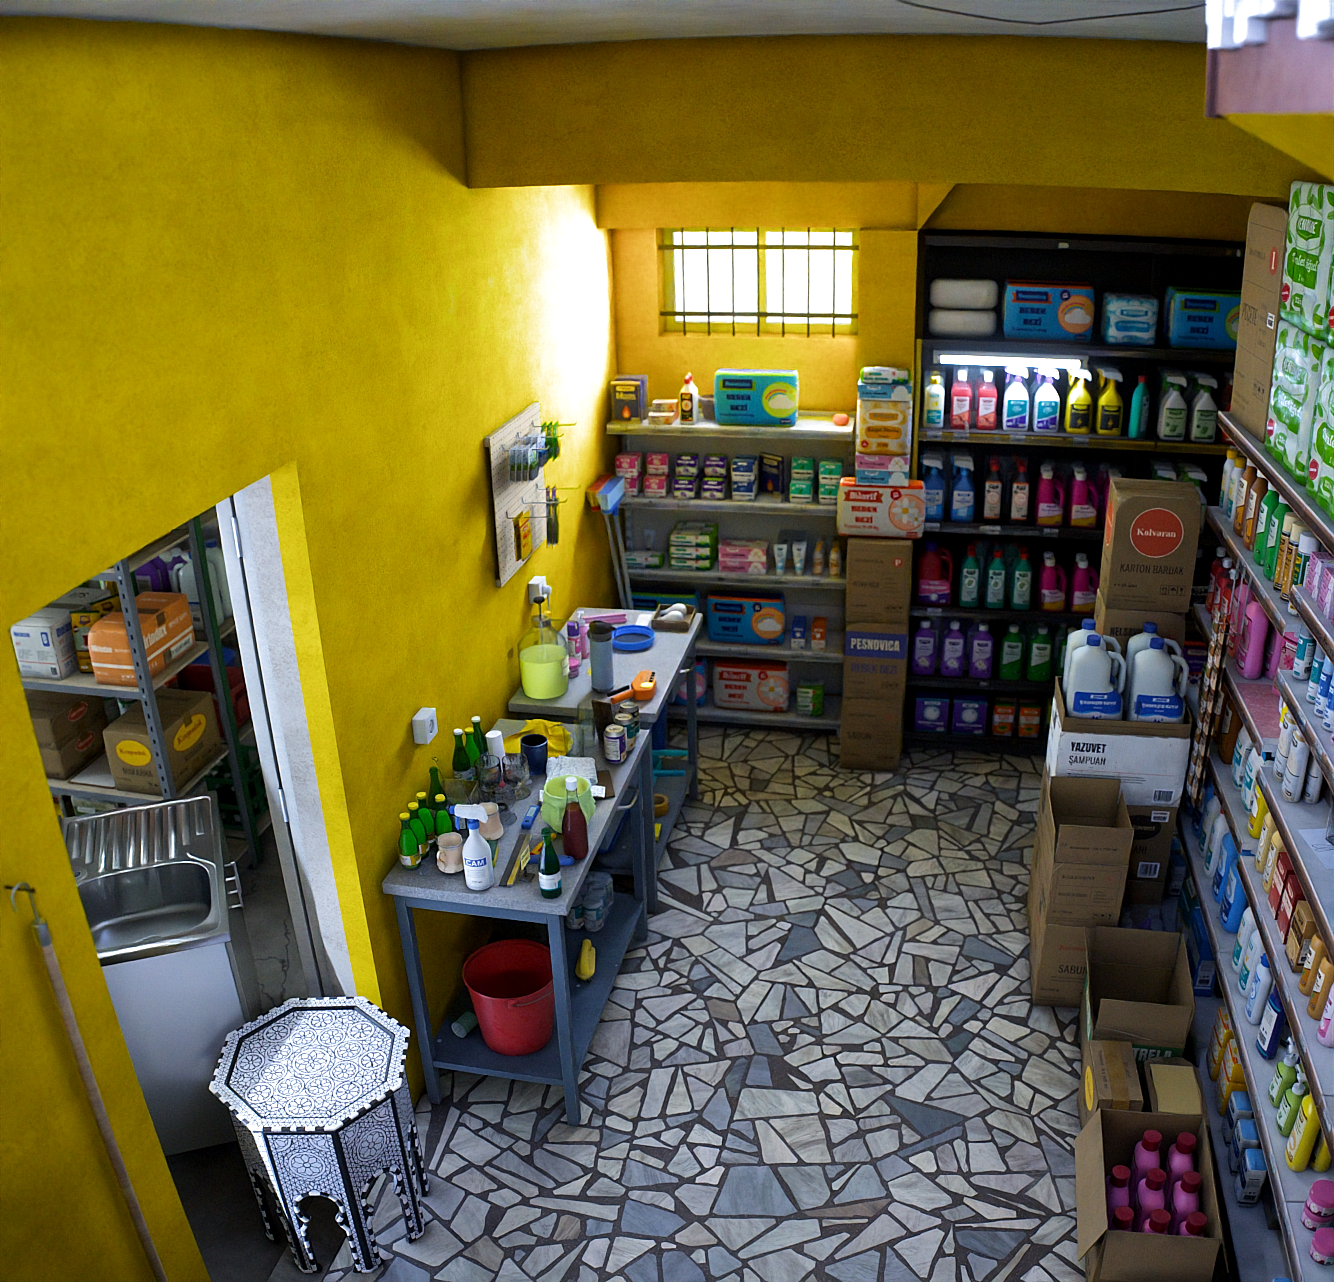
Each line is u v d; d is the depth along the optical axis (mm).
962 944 4253
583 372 5006
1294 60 1283
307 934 3309
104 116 1928
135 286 2076
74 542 1969
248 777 4809
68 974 1981
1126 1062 3308
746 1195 3238
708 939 4336
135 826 3545
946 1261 2990
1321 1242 2375
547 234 4415
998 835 4899
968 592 5257
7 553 1803
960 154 3302
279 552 2820
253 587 2898
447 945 3818
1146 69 3103
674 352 5467
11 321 1766
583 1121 3518
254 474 2544
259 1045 3019
